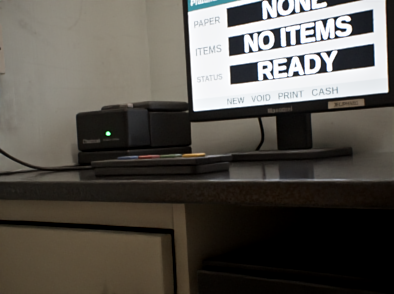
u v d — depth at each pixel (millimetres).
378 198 514
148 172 768
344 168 695
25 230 836
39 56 1222
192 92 1198
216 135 1351
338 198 535
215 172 758
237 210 766
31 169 1126
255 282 625
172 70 1419
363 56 983
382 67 966
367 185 519
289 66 1064
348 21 996
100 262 749
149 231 1390
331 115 1182
